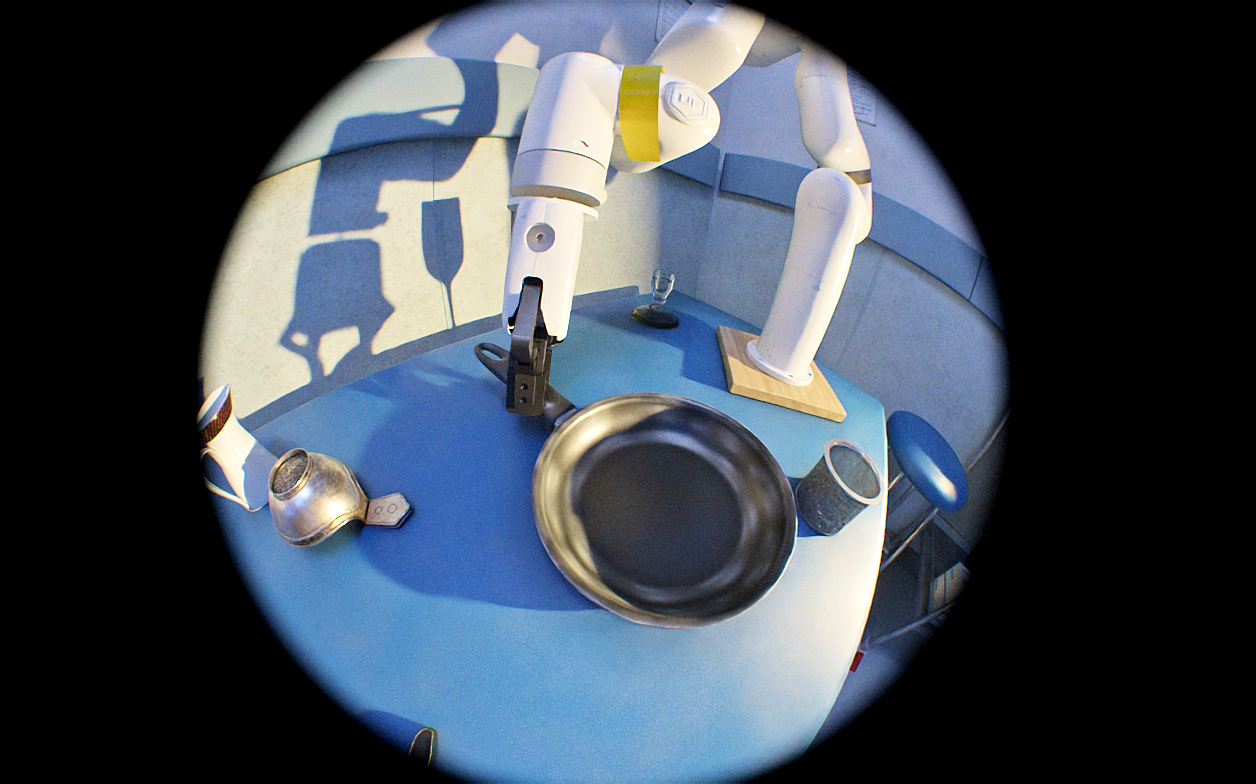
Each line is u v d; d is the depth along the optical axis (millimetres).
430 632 117
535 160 151
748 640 130
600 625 142
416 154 271
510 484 220
